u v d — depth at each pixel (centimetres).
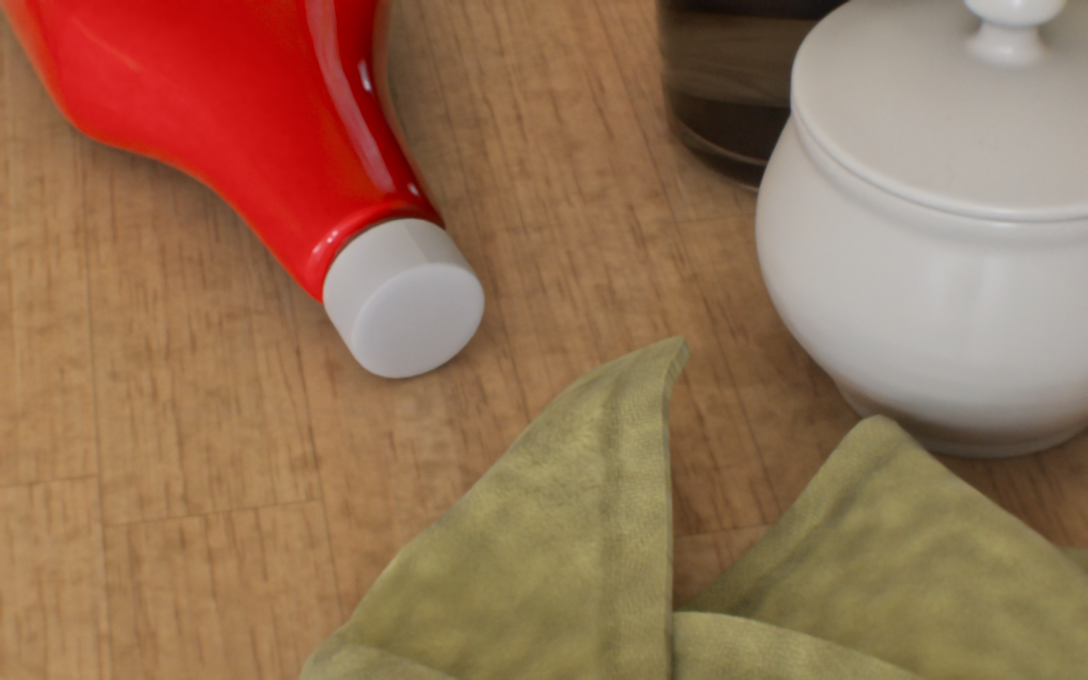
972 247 43.2
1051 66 44.4
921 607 41.9
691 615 40.9
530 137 56.1
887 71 44.7
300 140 50.6
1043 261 43.2
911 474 44.2
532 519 43.2
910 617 41.8
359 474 47.6
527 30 59.6
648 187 54.6
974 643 41.0
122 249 53.2
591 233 53.3
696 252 52.7
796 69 45.8
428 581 43.4
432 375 49.8
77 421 48.9
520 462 44.1
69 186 55.0
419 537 44.2
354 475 47.6
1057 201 42.5
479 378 49.7
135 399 49.4
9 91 58.0
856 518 44.1
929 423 46.1
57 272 52.6
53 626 44.6
